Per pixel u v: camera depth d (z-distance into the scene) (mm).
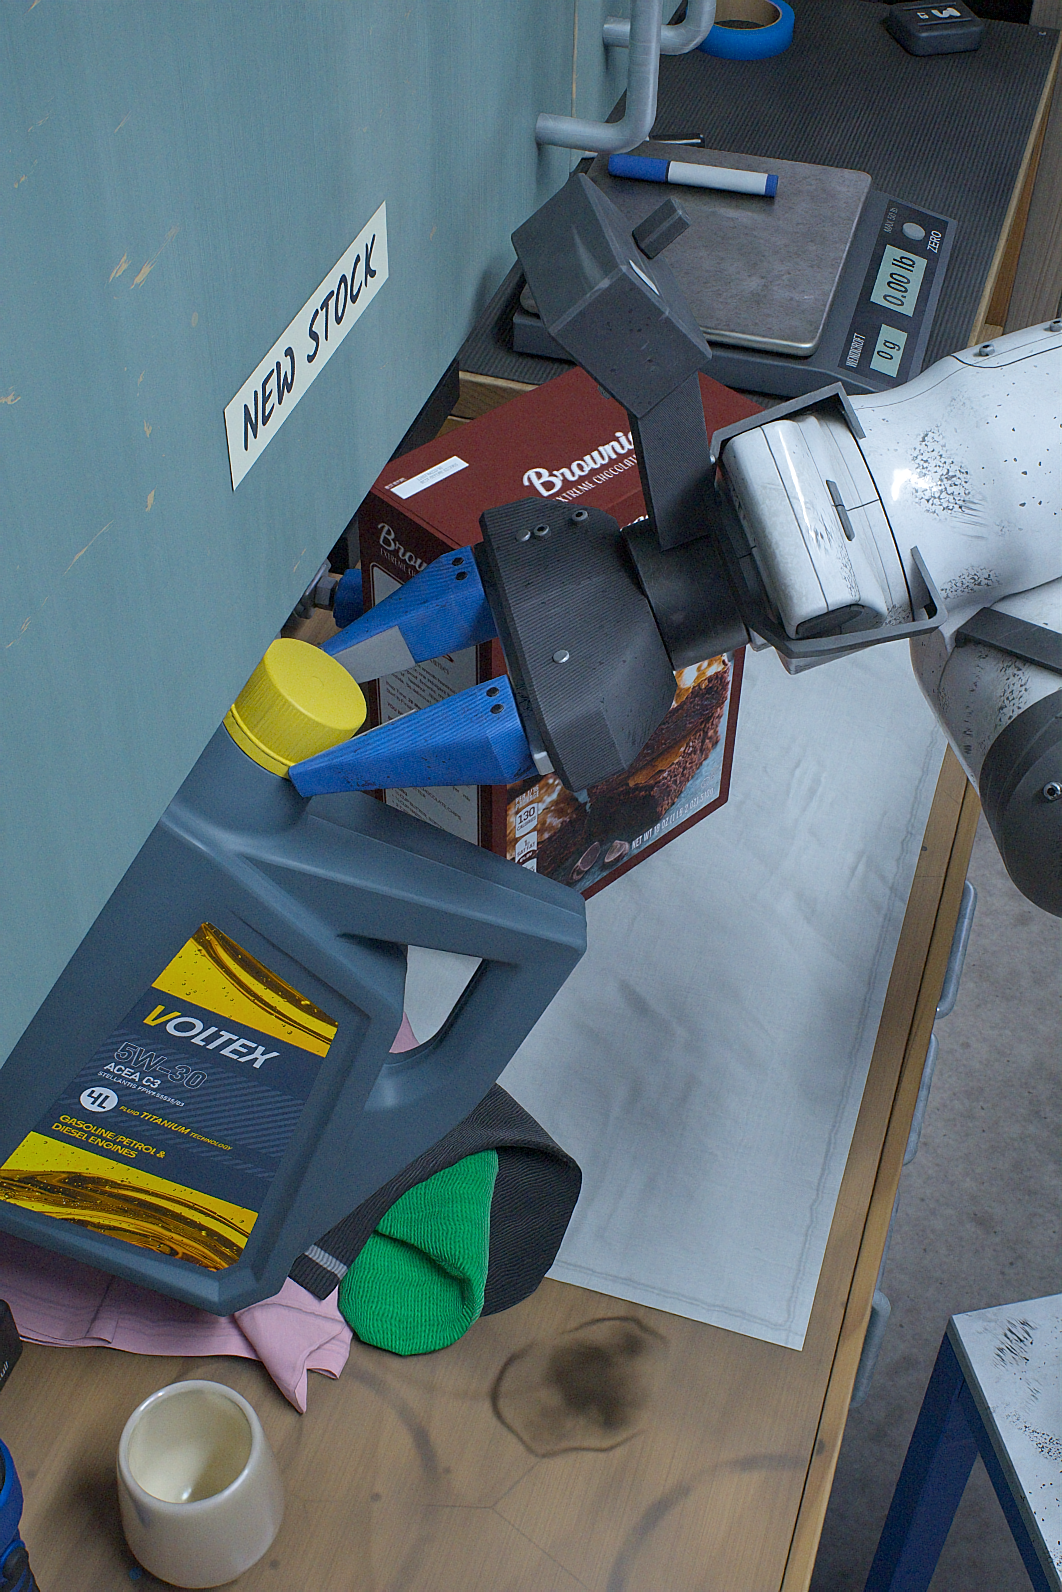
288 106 473
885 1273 2006
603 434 991
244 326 478
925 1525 1235
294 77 473
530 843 1066
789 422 632
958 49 1868
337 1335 942
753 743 1245
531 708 687
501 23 617
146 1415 834
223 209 451
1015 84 1828
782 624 677
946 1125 2137
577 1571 867
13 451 384
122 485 433
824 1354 944
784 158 1717
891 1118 1044
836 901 1150
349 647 736
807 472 628
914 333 1479
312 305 517
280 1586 860
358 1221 964
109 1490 890
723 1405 924
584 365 606
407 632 735
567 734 663
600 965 1113
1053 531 672
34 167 367
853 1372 938
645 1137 1030
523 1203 994
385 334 578
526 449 980
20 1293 952
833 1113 1043
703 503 676
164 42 405
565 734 662
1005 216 1657
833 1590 1773
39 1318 943
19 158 362
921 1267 2012
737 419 1002
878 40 1891
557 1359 940
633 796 1118
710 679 1109
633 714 677
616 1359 940
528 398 1013
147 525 450
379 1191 972
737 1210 999
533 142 682
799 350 1414
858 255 1534
